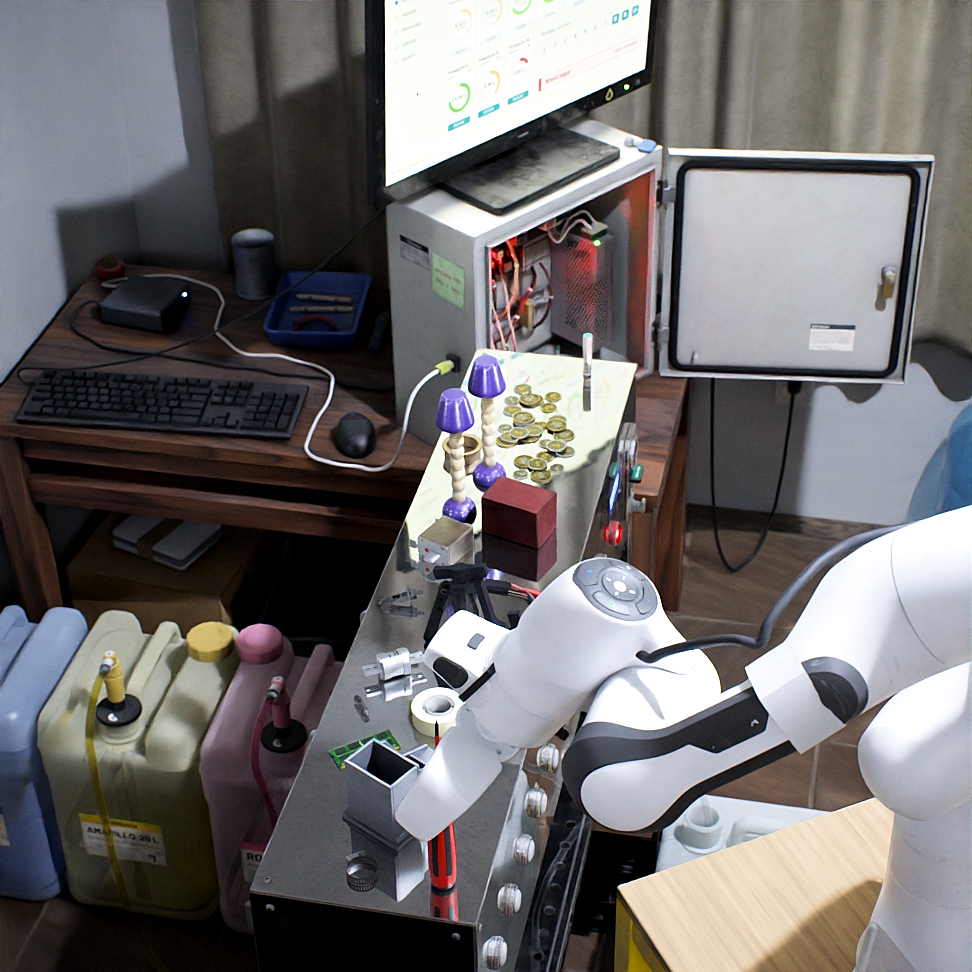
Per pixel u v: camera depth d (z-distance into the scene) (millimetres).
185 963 2873
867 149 3194
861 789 3153
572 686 1531
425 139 2625
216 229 3689
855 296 2983
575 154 2818
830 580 1428
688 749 1433
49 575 3214
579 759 1469
